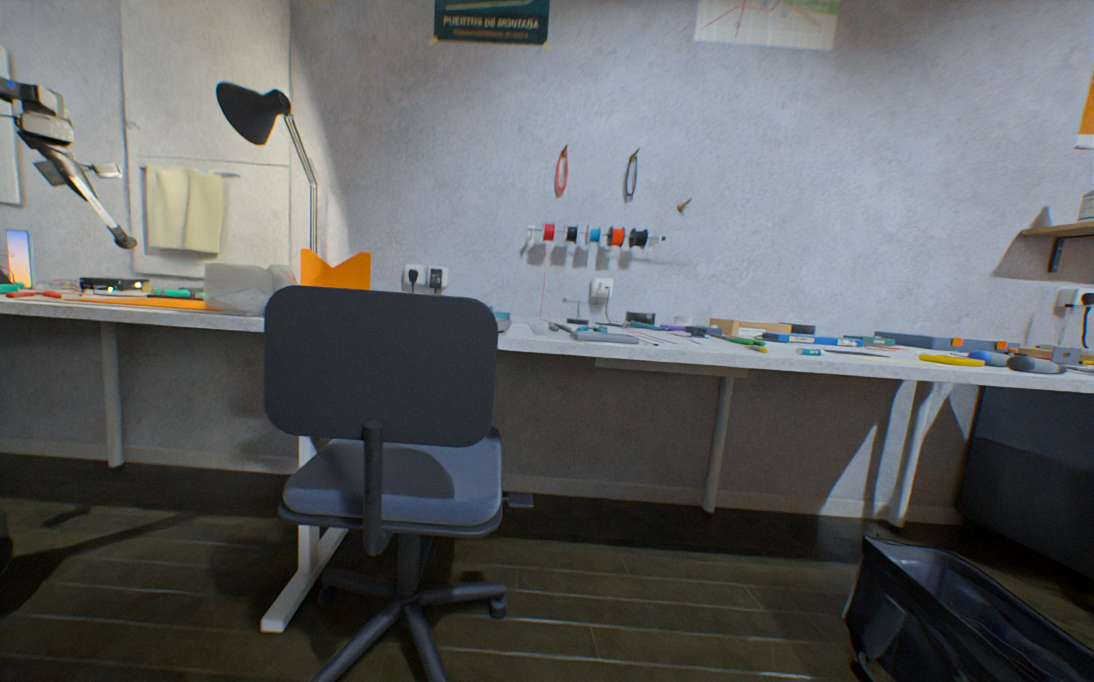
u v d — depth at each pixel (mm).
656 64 1229
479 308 486
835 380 1346
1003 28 1198
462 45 1232
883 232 1281
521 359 1357
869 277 1300
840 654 827
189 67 1235
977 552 1236
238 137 1259
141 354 1379
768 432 1374
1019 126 1232
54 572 895
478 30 1224
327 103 1261
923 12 1196
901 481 1303
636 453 1392
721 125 1248
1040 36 1199
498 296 1330
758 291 1312
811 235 1286
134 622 784
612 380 1360
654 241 1243
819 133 1246
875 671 793
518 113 1255
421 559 904
